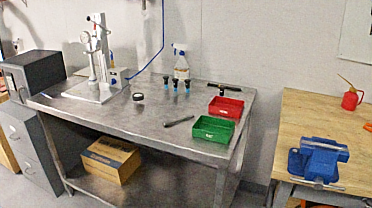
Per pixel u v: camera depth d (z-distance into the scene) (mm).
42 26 1822
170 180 1576
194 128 899
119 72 1249
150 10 1375
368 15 903
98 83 1283
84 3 1540
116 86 1301
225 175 886
